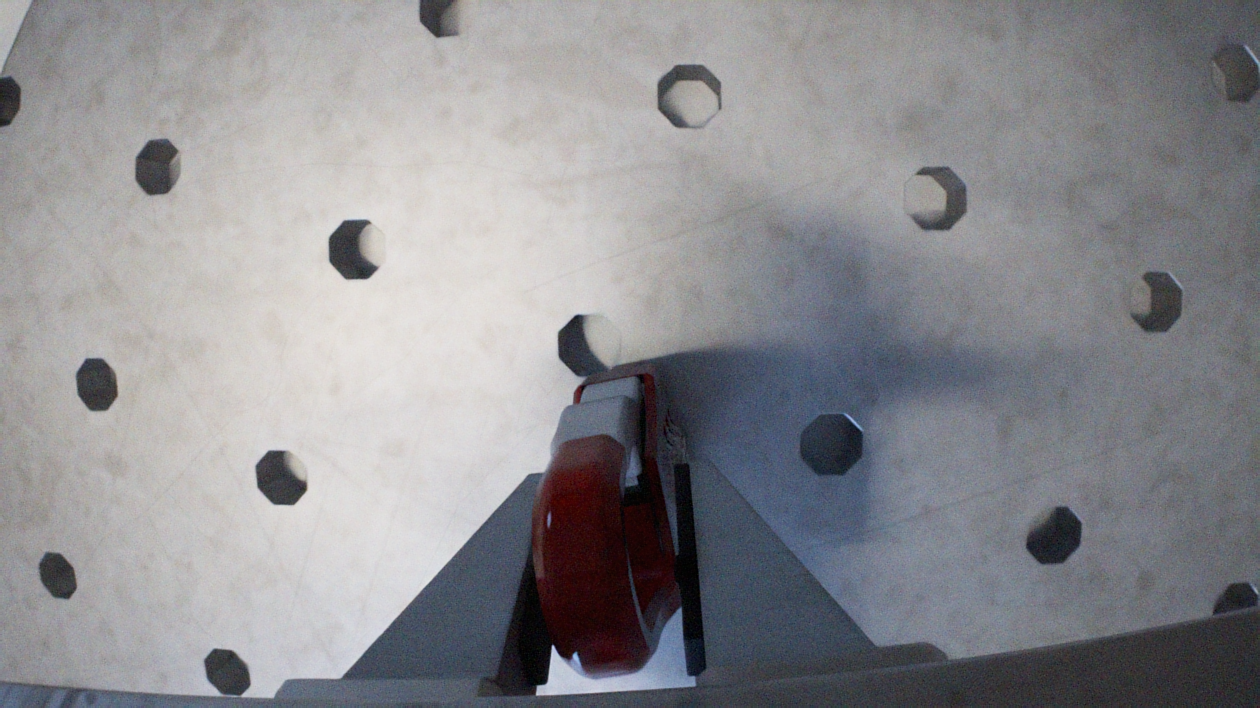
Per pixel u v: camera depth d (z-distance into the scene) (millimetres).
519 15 142
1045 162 138
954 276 141
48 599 162
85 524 159
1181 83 134
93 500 158
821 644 63
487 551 82
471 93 144
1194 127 135
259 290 150
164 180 160
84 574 160
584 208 145
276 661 158
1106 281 139
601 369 159
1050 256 139
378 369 150
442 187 146
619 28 141
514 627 72
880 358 143
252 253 150
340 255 154
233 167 148
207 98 147
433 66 144
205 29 146
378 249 160
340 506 154
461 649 67
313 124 146
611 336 159
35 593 162
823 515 147
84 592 161
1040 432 143
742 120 141
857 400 144
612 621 68
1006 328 141
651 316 146
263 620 158
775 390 145
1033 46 136
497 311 147
